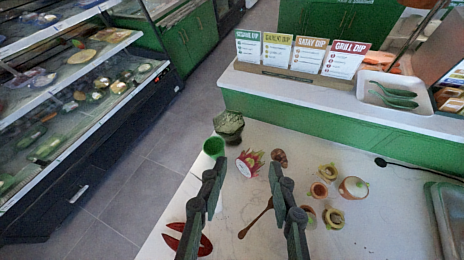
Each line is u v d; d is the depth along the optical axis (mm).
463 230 431
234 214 539
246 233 492
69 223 1327
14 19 1160
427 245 453
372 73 565
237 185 593
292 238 111
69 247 1227
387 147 568
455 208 461
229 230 513
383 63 878
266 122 743
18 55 1220
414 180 554
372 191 545
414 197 524
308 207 495
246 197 567
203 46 2400
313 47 507
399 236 470
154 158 1616
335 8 1715
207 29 2369
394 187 546
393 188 545
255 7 3699
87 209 1380
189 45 2127
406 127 464
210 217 138
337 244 471
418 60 832
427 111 456
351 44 459
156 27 1633
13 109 1023
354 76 549
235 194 575
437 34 754
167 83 1836
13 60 1206
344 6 1673
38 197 1080
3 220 970
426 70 754
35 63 1306
